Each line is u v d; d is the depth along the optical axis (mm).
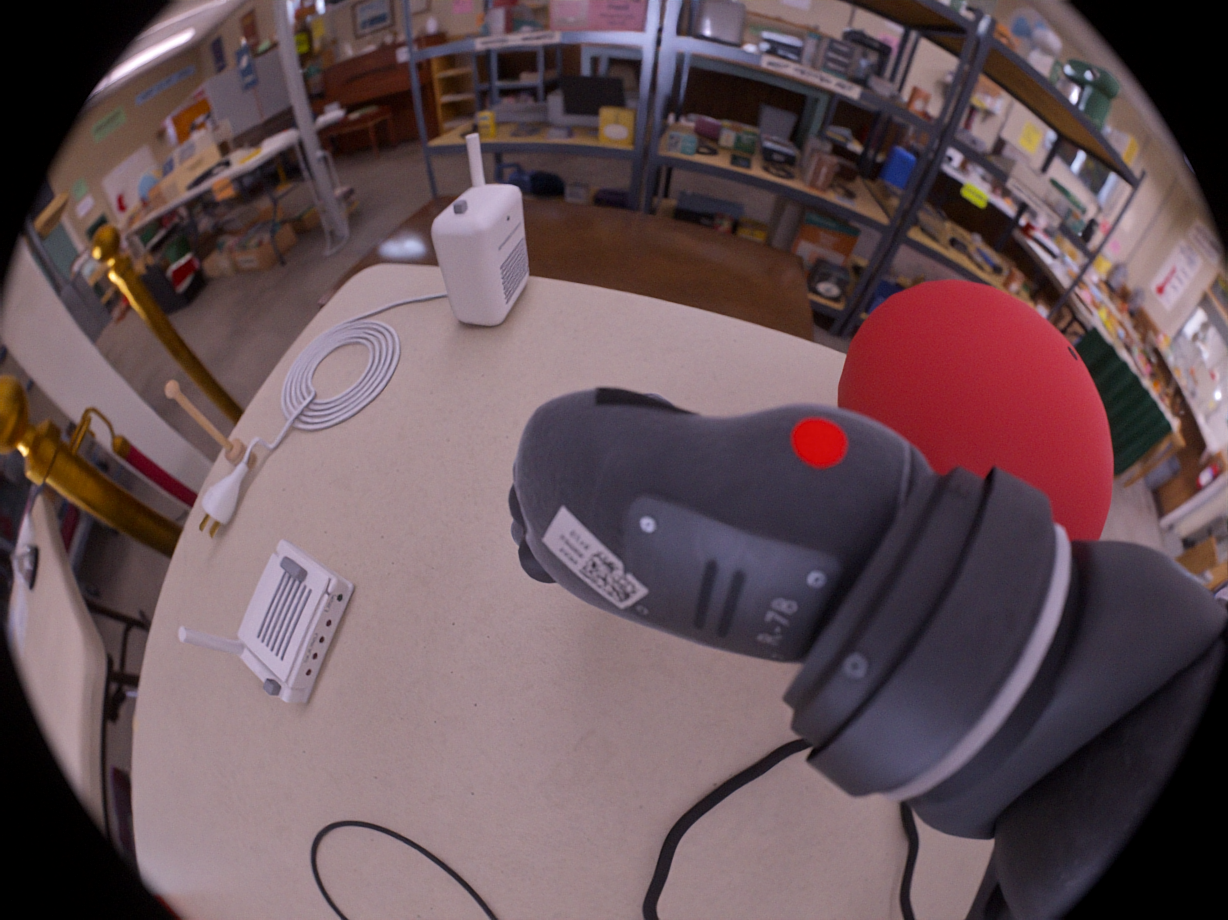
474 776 159
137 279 284
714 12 688
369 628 193
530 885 125
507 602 211
